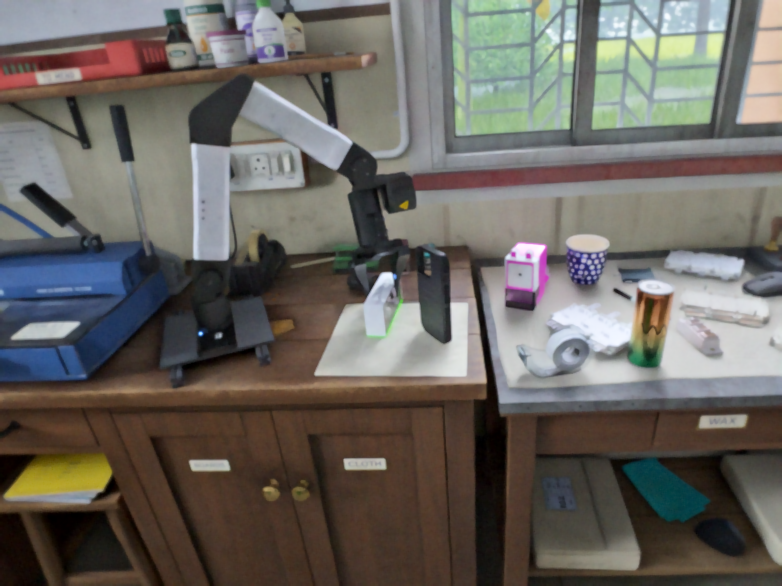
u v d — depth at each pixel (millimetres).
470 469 931
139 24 1144
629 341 883
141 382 885
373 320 942
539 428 895
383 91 1181
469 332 950
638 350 863
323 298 1123
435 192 1281
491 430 1538
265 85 1190
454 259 1260
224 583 1147
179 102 1218
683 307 1042
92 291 1006
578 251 1125
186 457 971
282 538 1050
